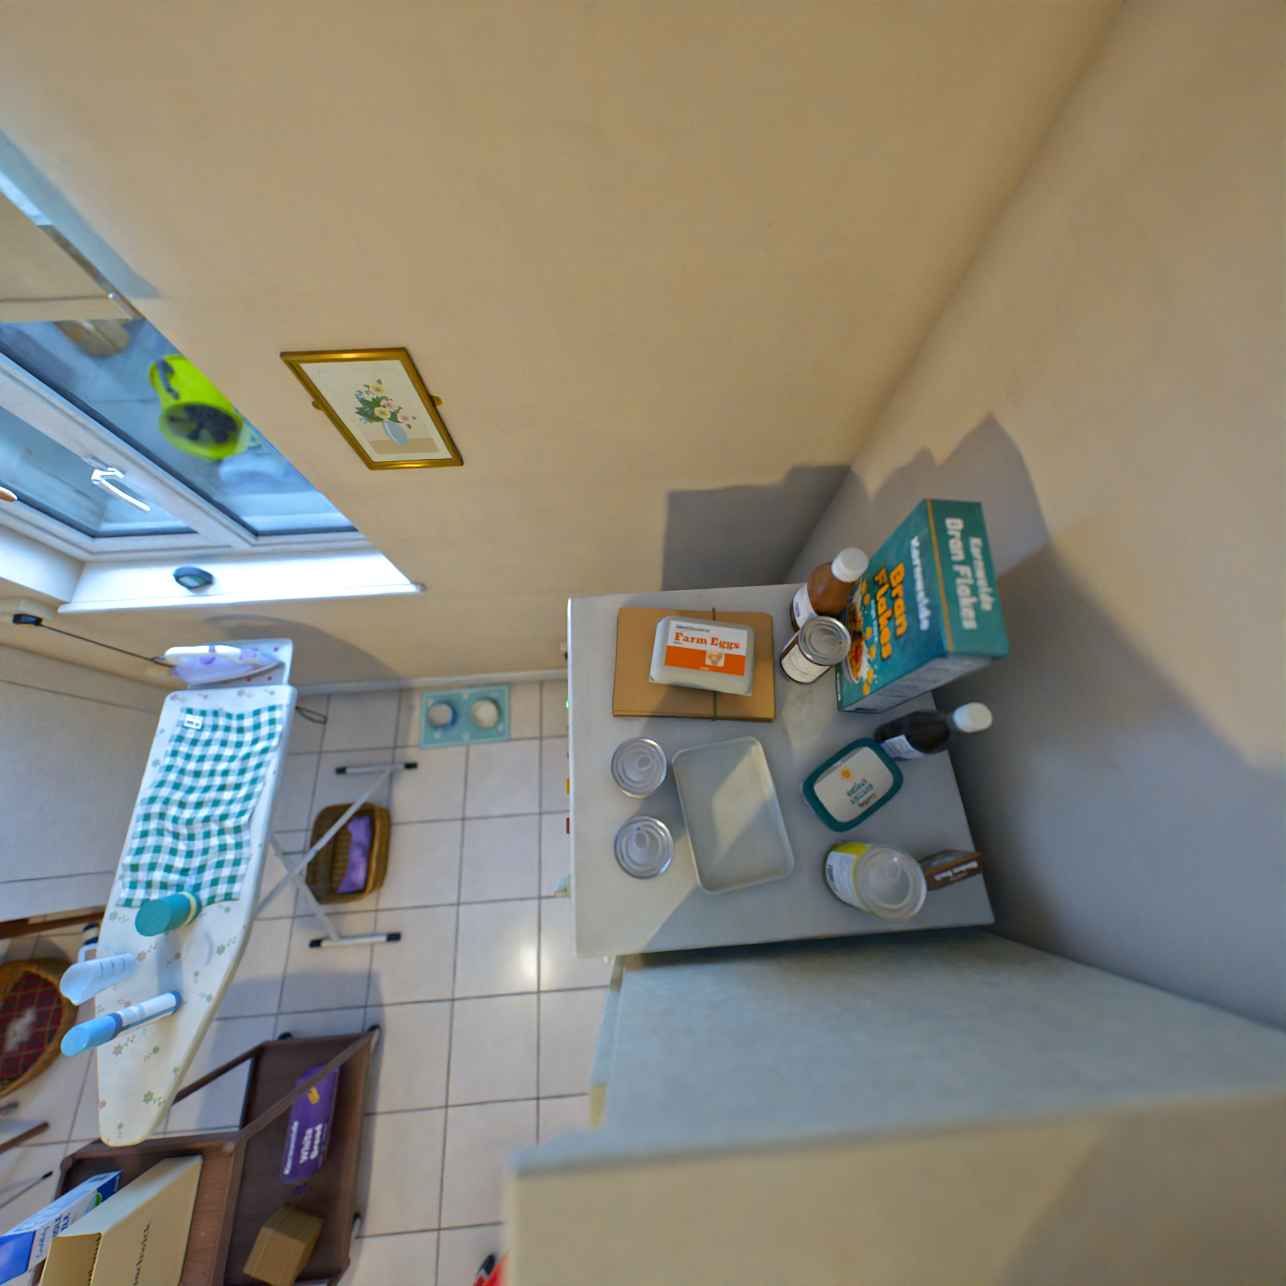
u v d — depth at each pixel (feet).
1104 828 1.729
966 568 1.686
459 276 2.110
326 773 7.343
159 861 4.221
